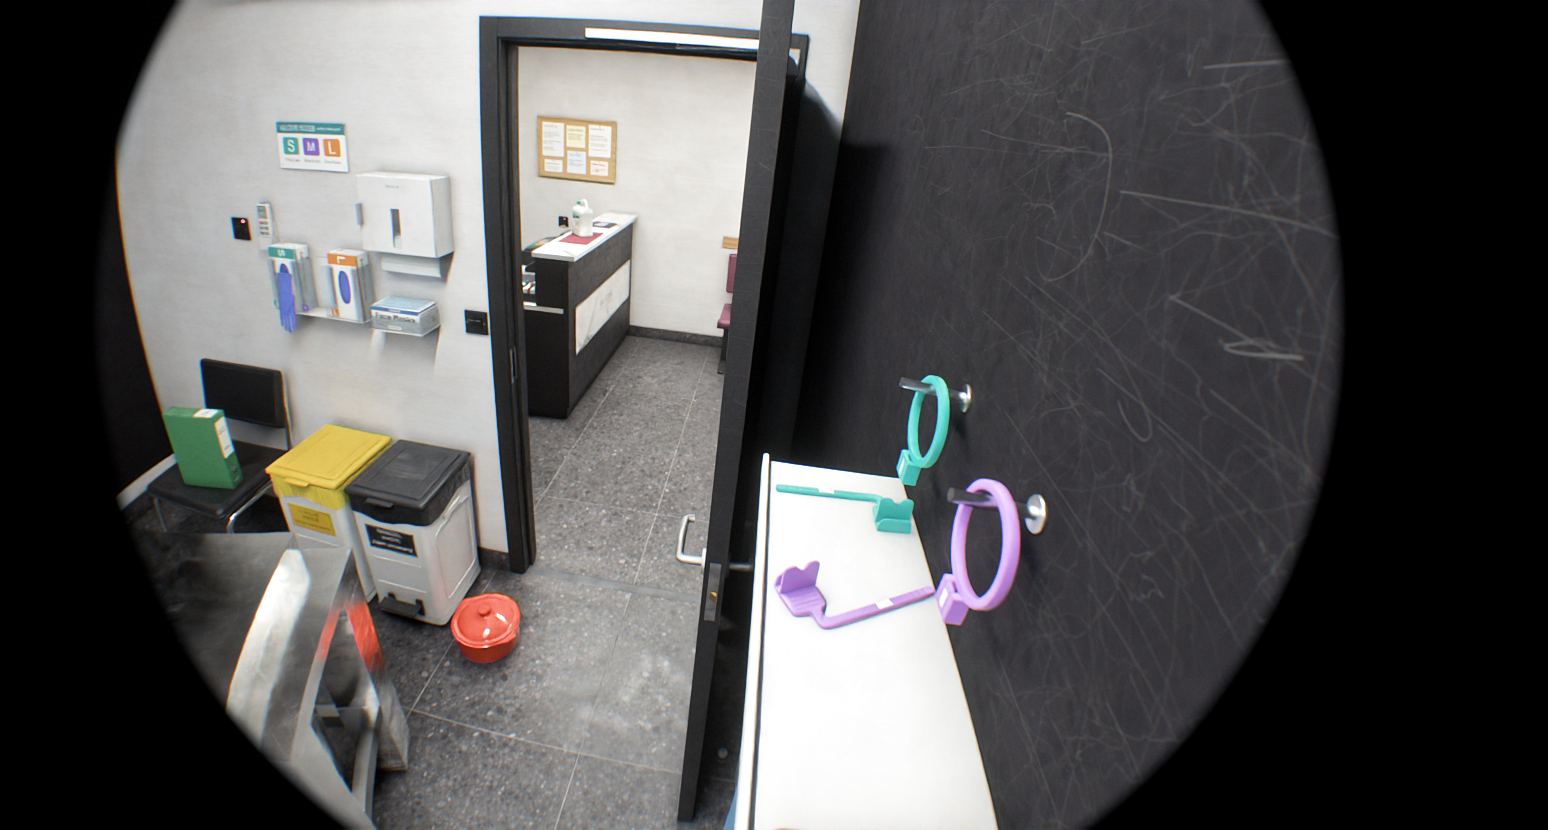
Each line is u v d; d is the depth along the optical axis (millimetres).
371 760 1267
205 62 1668
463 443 2083
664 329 4761
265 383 1998
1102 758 194
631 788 1521
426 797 1390
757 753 298
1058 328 301
